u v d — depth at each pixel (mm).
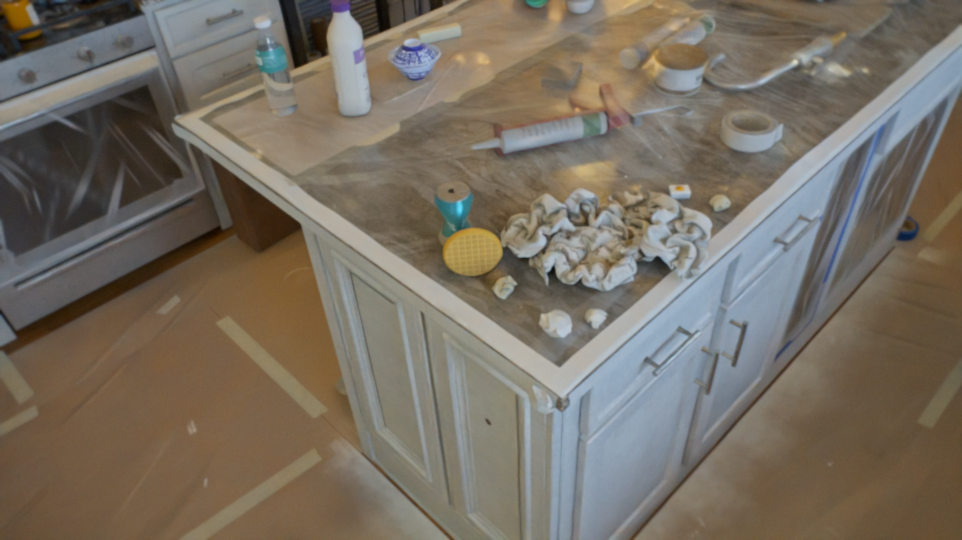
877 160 1803
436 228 1274
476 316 1108
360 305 1490
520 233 1213
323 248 1459
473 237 1119
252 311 2459
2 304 2302
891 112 1516
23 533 1881
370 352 1589
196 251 2717
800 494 1859
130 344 2369
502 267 1189
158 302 2513
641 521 1796
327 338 2349
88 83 2146
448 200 1155
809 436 1987
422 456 1681
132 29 2201
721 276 1294
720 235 1223
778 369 2129
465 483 1536
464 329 1092
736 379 1724
